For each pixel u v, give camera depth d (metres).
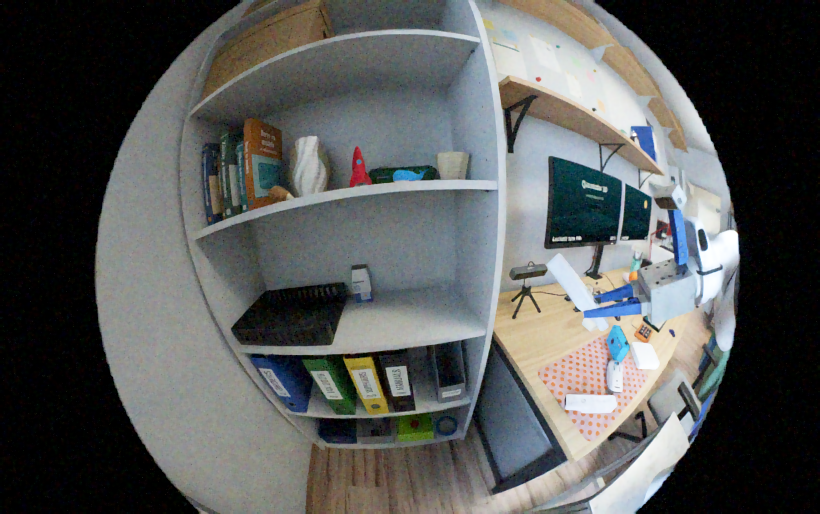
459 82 0.383
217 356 0.367
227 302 0.423
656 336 0.346
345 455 0.731
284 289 0.648
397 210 0.626
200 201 0.300
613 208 0.582
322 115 0.463
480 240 0.481
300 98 0.388
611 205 0.575
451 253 0.708
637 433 0.375
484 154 0.377
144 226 0.121
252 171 0.319
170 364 0.172
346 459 0.709
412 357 0.883
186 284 0.290
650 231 0.889
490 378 0.728
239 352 0.433
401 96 0.475
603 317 0.213
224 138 0.257
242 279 0.511
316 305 0.650
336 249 0.646
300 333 0.441
